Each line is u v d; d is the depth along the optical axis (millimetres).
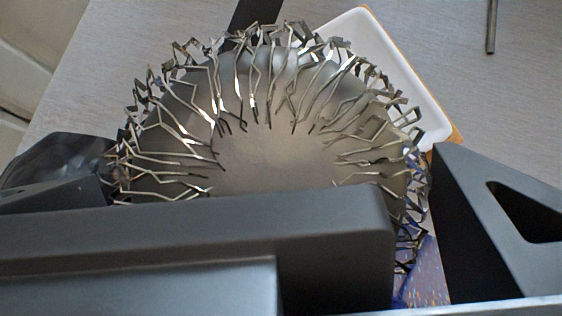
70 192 93
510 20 355
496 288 74
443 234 100
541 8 354
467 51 354
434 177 103
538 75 342
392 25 367
